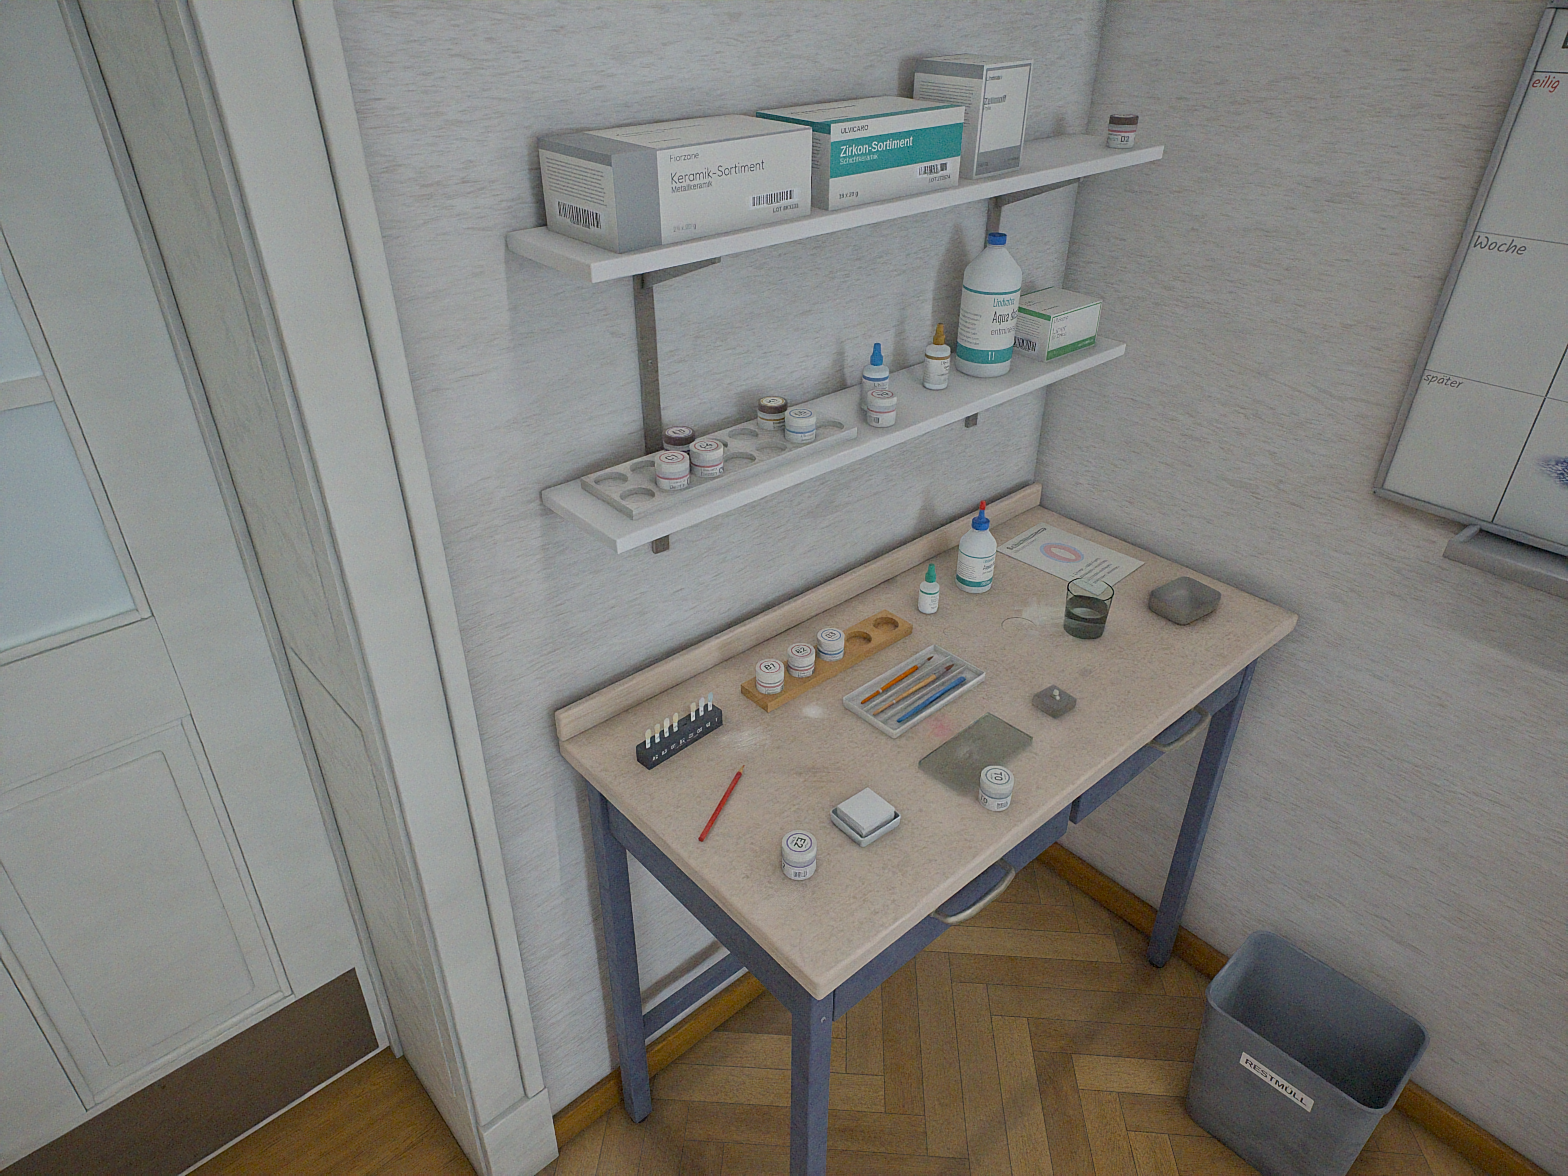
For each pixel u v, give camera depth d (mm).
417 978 1561
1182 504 1788
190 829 1528
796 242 1370
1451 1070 1789
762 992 2067
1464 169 1332
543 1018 1663
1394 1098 1567
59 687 1328
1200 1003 2055
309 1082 1866
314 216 953
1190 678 1527
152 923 1547
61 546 1282
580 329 1203
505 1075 1629
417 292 1059
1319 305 1513
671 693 1491
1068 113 1641
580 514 1192
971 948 2159
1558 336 1307
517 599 1296
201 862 1560
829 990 1097
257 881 1630
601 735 1412
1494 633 1492
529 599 1309
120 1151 1664
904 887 1186
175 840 1518
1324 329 1519
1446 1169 1794
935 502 1823
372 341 1026
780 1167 1778
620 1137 1821
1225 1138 1806
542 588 1316
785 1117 1851
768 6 1202
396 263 1034
